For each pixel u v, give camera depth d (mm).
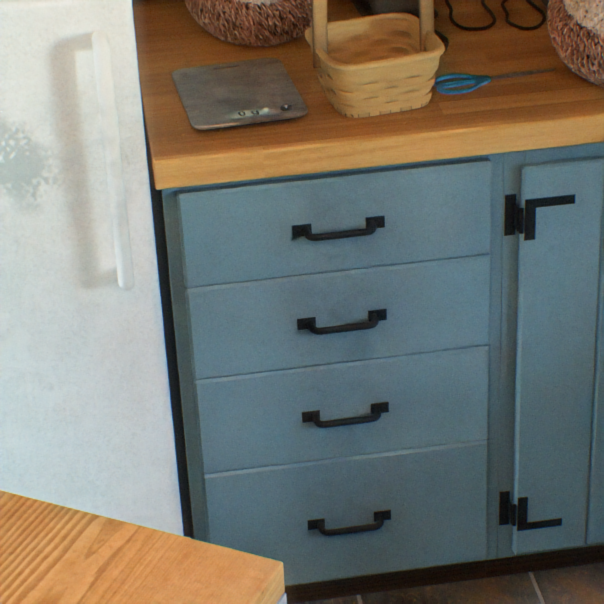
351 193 2486
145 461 2531
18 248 2328
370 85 2447
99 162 2284
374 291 2574
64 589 1500
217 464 2686
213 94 2536
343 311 2583
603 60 2483
